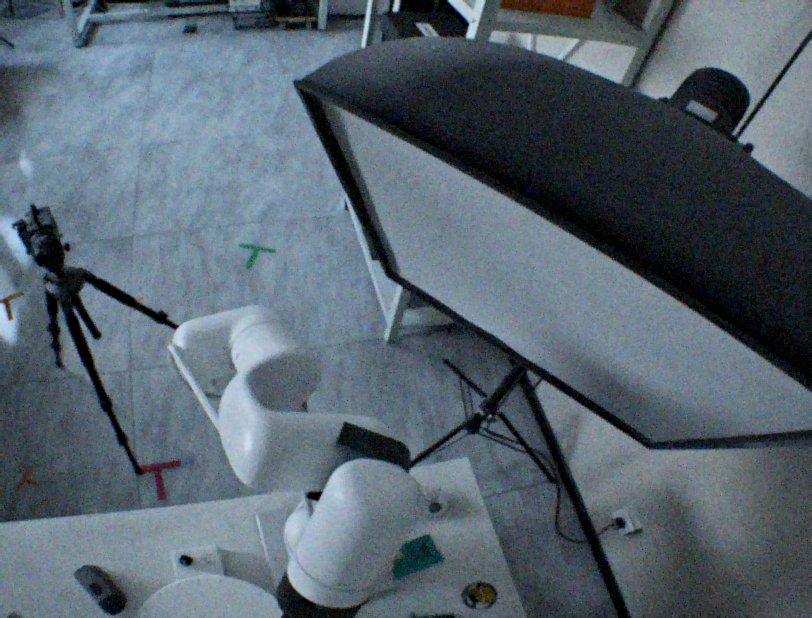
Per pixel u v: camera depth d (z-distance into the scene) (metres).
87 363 1.316
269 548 0.903
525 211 0.427
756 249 0.367
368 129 0.474
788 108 0.838
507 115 0.421
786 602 0.940
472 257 0.635
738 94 0.654
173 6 3.576
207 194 2.471
